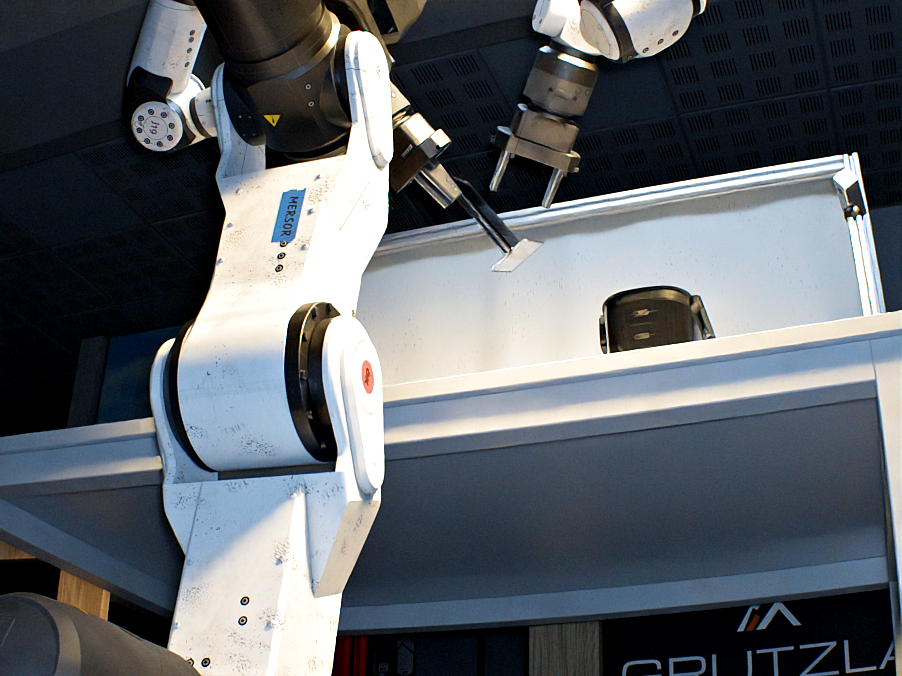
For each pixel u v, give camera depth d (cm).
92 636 65.4
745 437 129.6
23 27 356.9
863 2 378.0
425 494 148.1
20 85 370.6
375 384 104.2
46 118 387.1
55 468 137.4
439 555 171.8
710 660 213.7
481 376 120.5
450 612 194.2
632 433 129.0
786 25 391.8
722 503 149.4
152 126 160.8
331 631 99.3
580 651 217.0
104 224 519.6
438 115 446.3
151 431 133.0
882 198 483.3
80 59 359.5
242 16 107.4
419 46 410.9
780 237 210.7
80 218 515.3
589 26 130.1
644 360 114.6
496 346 221.7
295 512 96.4
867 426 126.5
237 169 119.9
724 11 387.7
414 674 569.9
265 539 95.5
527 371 118.8
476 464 138.3
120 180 488.7
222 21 108.3
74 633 64.0
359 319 237.3
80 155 471.5
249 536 96.1
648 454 134.4
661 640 219.1
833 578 173.1
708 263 214.0
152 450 133.0
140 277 561.8
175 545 172.9
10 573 280.5
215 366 99.1
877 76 412.4
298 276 104.5
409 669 569.9
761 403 110.9
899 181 471.4
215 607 92.6
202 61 361.4
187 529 101.1
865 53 401.6
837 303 200.7
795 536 162.1
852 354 107.7
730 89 427.1
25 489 140.4
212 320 103.0
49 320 604.5
